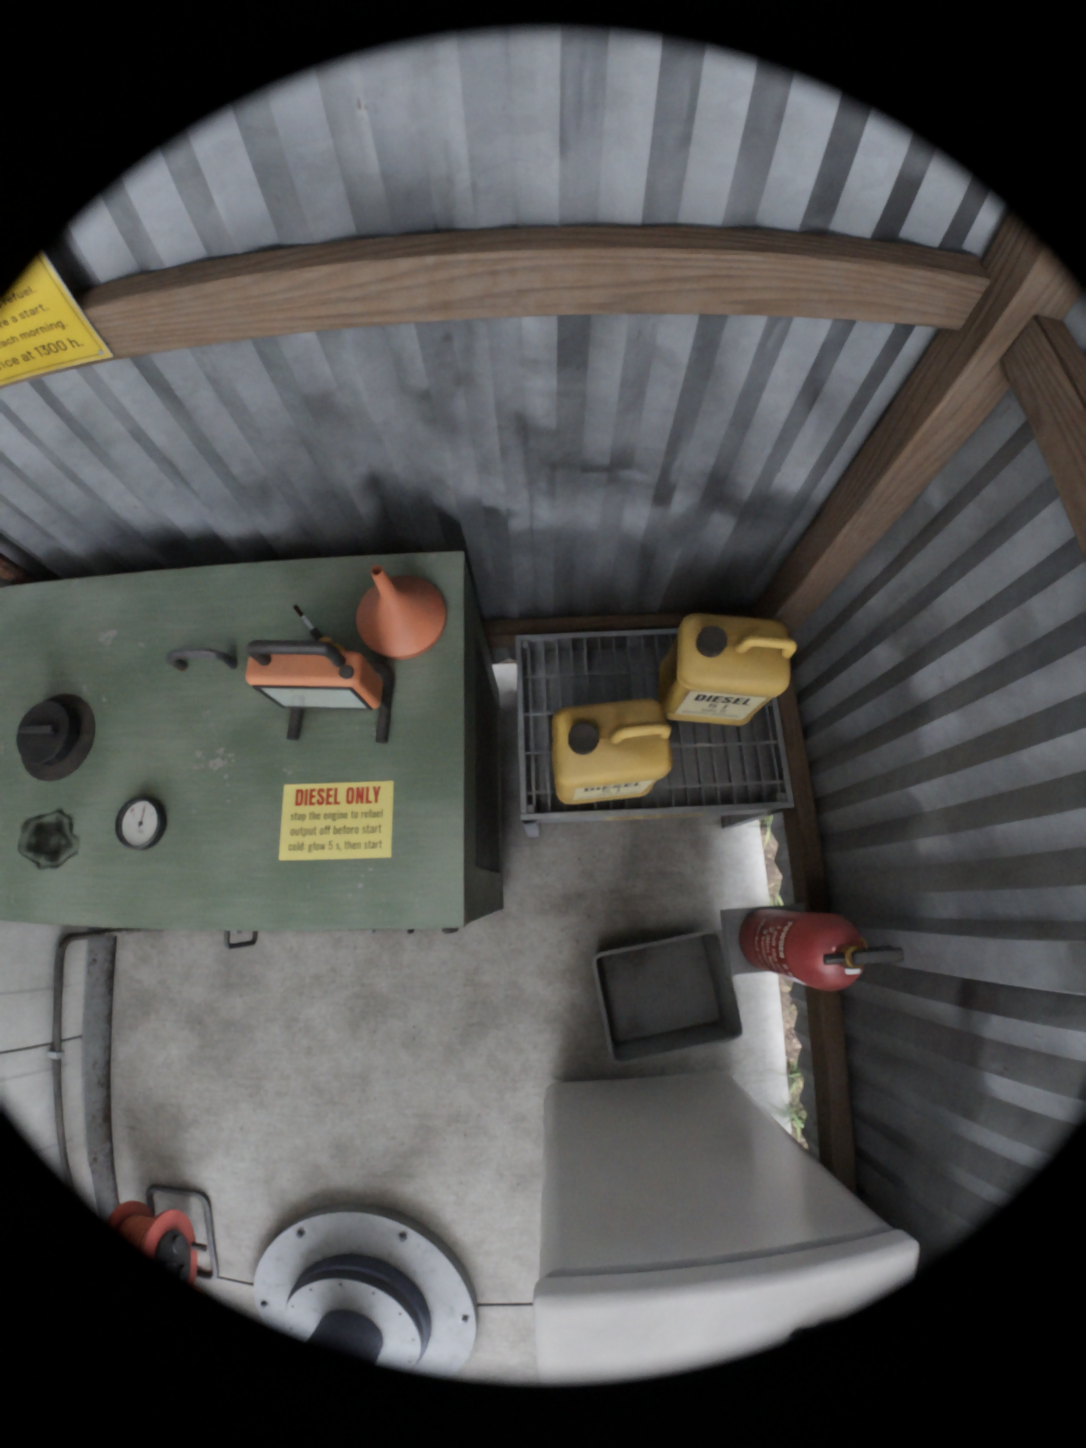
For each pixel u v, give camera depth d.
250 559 1.009
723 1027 1.302
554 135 0.421
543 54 0.356
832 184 0.460
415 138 0.425
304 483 0.836
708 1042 1.233
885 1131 0.881
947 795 0.762
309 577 0.882
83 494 0.818
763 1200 0.704
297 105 0.378
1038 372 0.491
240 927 0.730
